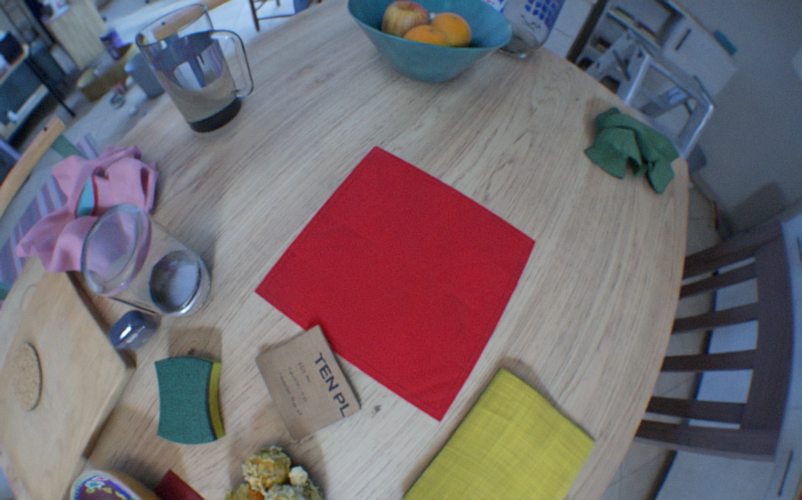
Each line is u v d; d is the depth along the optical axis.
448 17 0.344
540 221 0.330
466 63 0.333
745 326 0.626
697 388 0.866
